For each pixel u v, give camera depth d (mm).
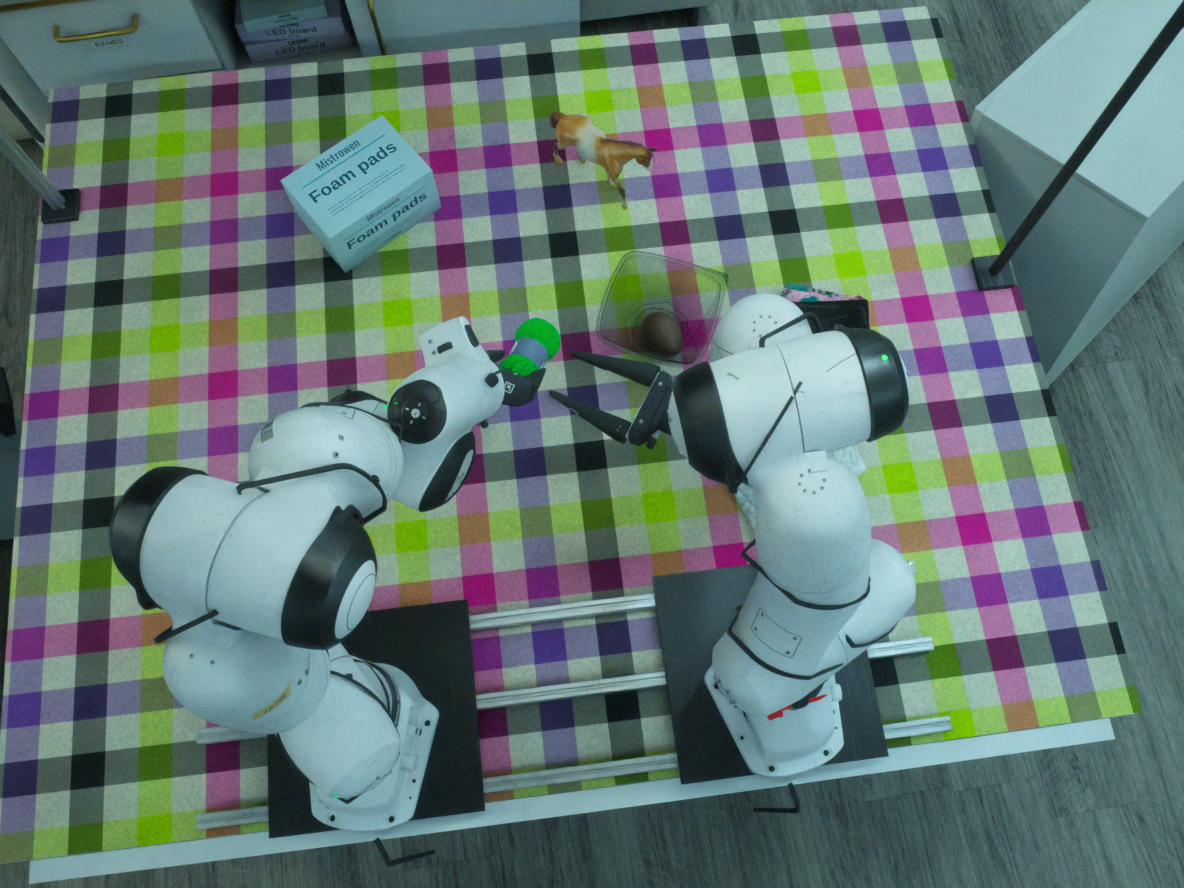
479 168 1771
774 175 1774
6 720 1444
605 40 1870
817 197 1760
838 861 2059
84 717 1447
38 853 1384
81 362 1636
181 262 1701
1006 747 1452
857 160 1787
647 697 1467
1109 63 1806
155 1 1784
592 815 2084
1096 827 2086
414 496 1185
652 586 1523
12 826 1395
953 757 1447
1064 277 1908
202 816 1385
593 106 1819
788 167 1780
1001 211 1913
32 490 1561
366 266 1702
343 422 898
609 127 1804
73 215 1716
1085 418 2399
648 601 1498
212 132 1791
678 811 2088
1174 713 2167
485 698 1444
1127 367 2446
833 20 1893
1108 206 1710
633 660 1485
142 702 1455
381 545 1539
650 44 1868
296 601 784
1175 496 2335
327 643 811
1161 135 1731
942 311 1687
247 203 1741
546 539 1546
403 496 1192
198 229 1723
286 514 817
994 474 1591
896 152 1794
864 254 1722
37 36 1809
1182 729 2156
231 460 1582
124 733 1440
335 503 861
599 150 1648
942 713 1465
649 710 1461
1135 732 2153
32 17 1768
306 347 1650
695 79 1842
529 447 1596
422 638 1466
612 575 1528
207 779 1421
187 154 1774
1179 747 2143
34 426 1597
